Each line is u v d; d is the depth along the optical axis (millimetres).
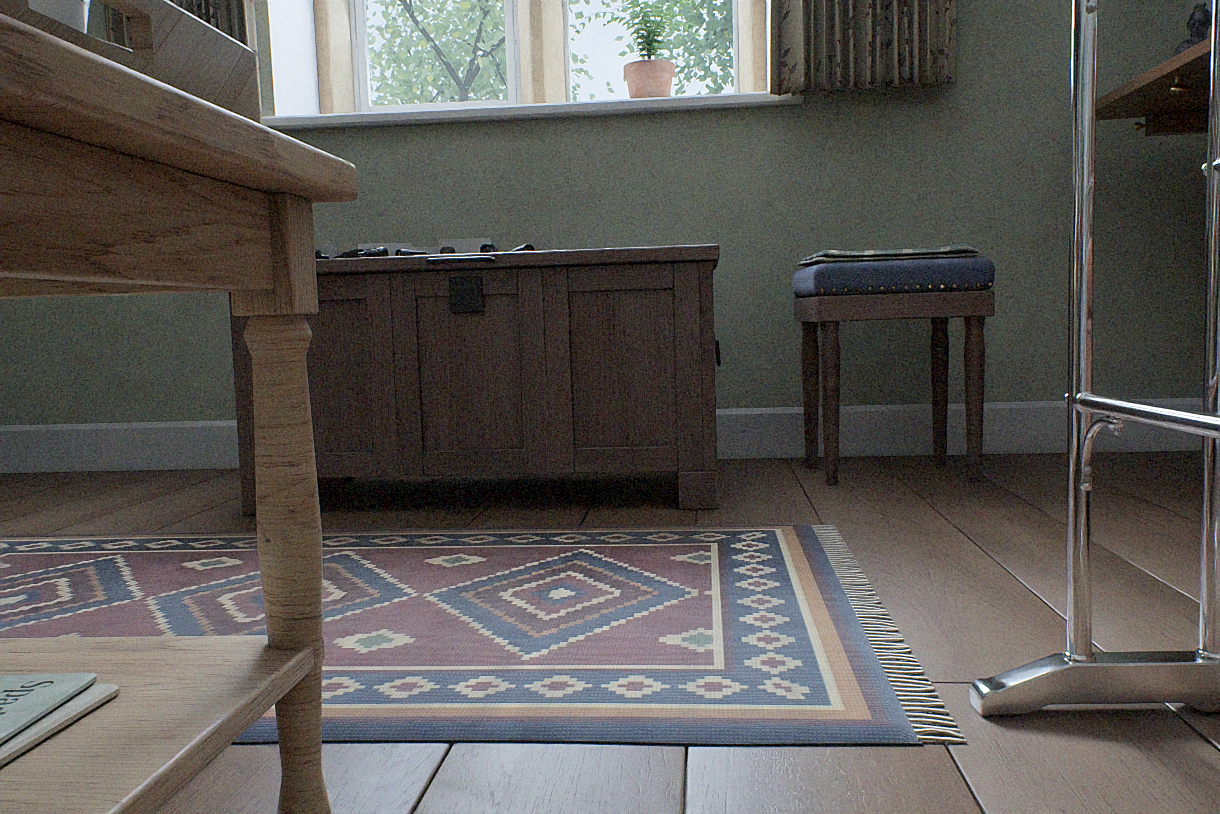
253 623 1212
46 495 2282
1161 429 2389
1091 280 866
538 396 1869
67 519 1981
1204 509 886
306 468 683
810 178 2428
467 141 2496
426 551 1557
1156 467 2176
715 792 767
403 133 2509
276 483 674
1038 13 2351
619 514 1841
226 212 597
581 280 1844
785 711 895
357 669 1040
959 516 1734
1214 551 883
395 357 1888
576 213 2486
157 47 497
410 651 1090
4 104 387
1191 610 1182
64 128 434
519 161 2488
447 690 972
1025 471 2174
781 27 2330
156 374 2620
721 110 2433
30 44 373
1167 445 2391
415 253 1990
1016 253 2399
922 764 805
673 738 856
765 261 2454
